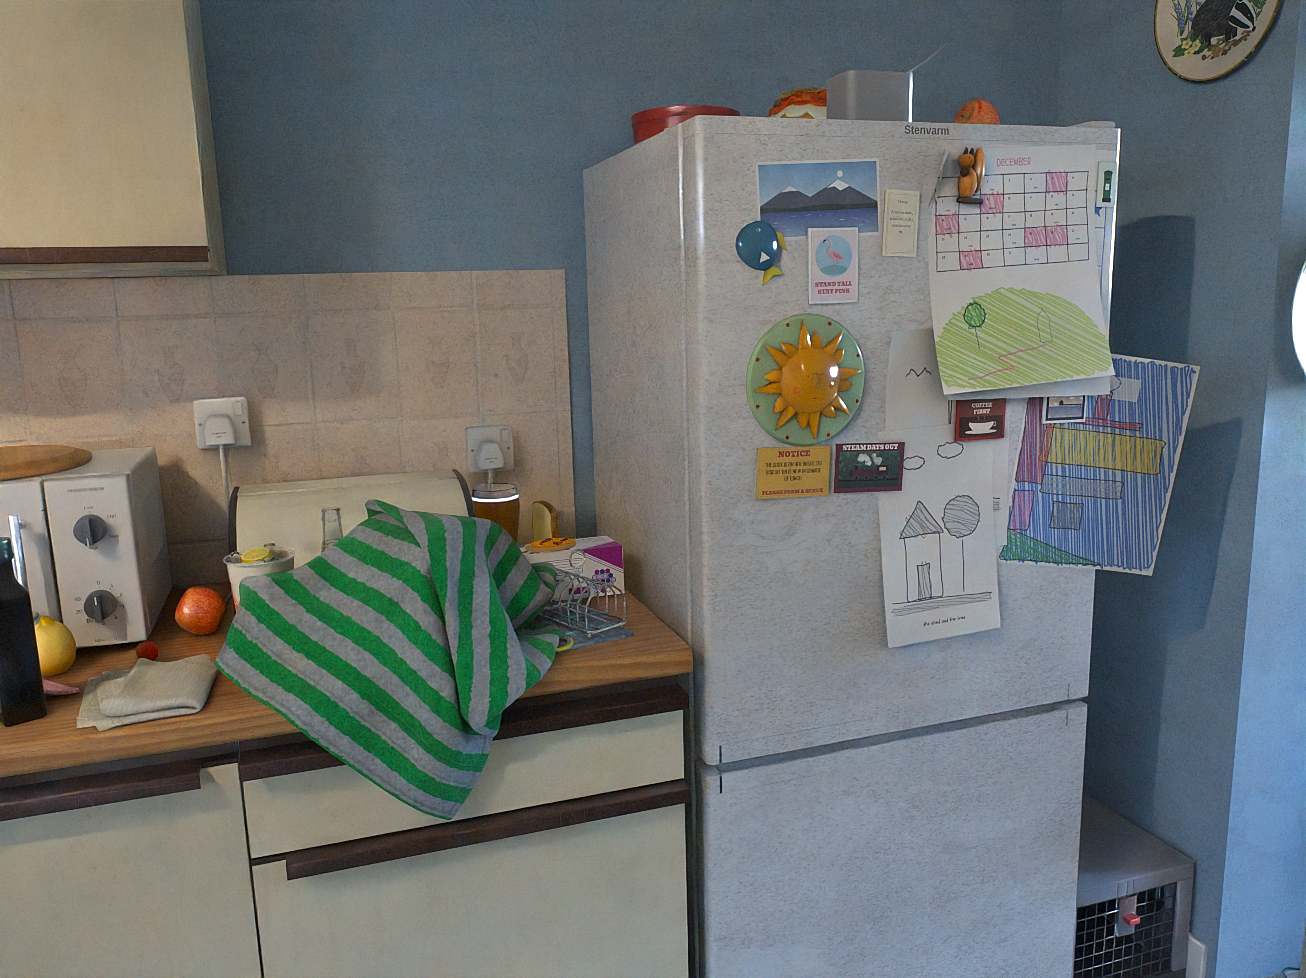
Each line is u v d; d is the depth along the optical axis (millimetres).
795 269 1403
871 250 1436
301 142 1734
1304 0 1664
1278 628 1890
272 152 1722
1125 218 2051
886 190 1422
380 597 1297
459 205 1836
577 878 1442
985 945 1727
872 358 1466
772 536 1462
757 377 1399
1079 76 2137
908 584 1536
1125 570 1673
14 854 1195
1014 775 1684
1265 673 1899
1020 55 2155
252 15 1678
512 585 1421
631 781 1444
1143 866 1982
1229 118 1805
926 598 1547
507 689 1293
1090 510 1642
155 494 1630
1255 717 1910
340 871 1327
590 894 1453
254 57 1689
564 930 1449
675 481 1523
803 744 1539
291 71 1711
